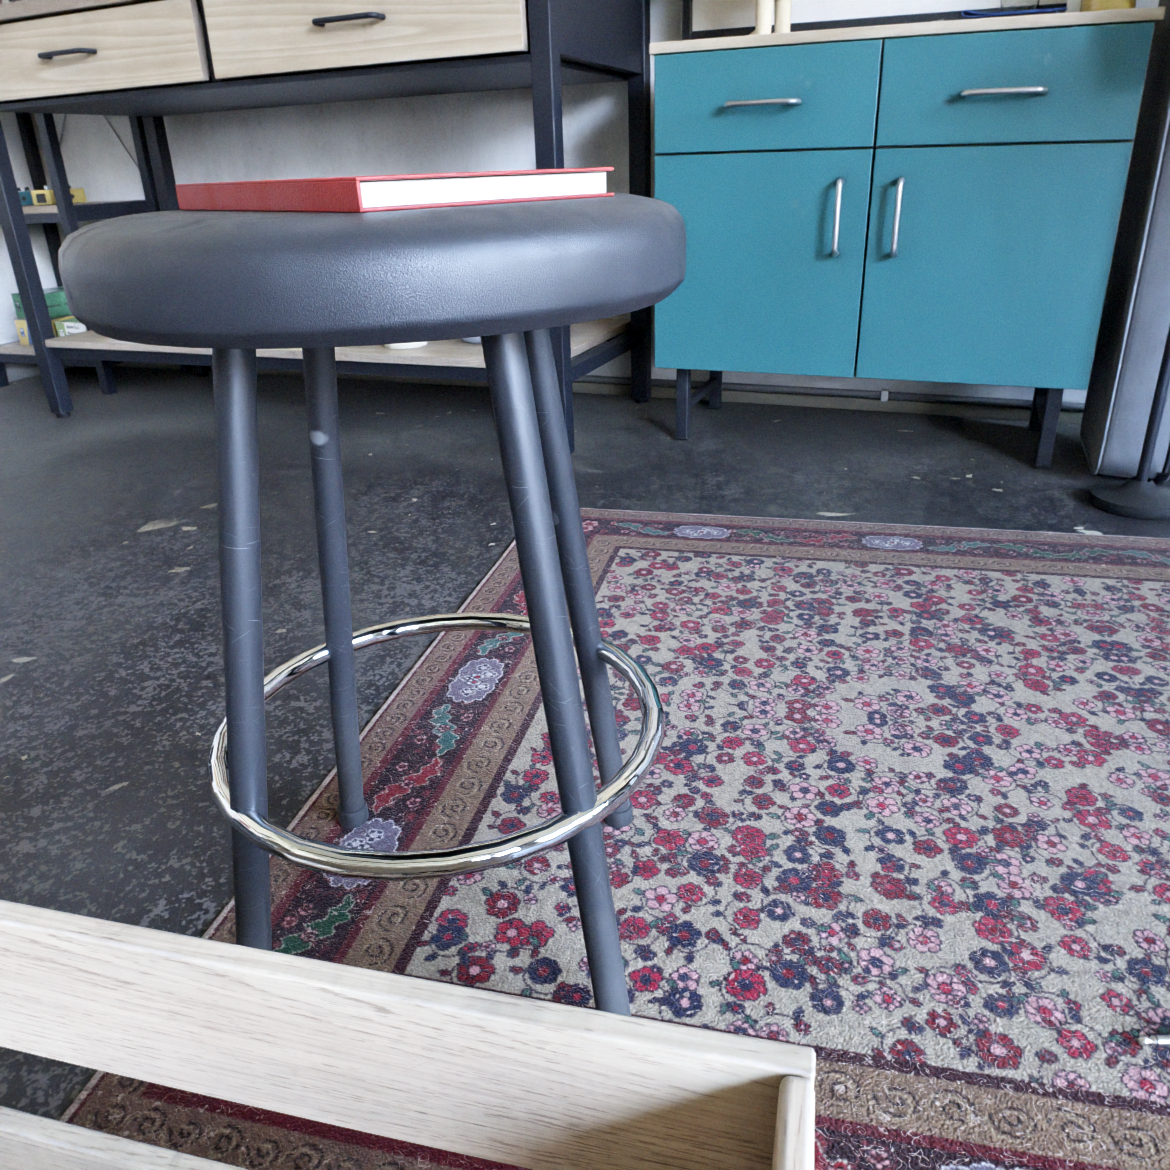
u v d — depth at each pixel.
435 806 0.836
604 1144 0.355
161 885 0.758
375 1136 0.548
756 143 1.598
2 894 0.753
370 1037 0.361
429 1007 0.345
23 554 1.453
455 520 1.530
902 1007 0.621
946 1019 0.611
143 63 1.783
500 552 1.397
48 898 0.747
